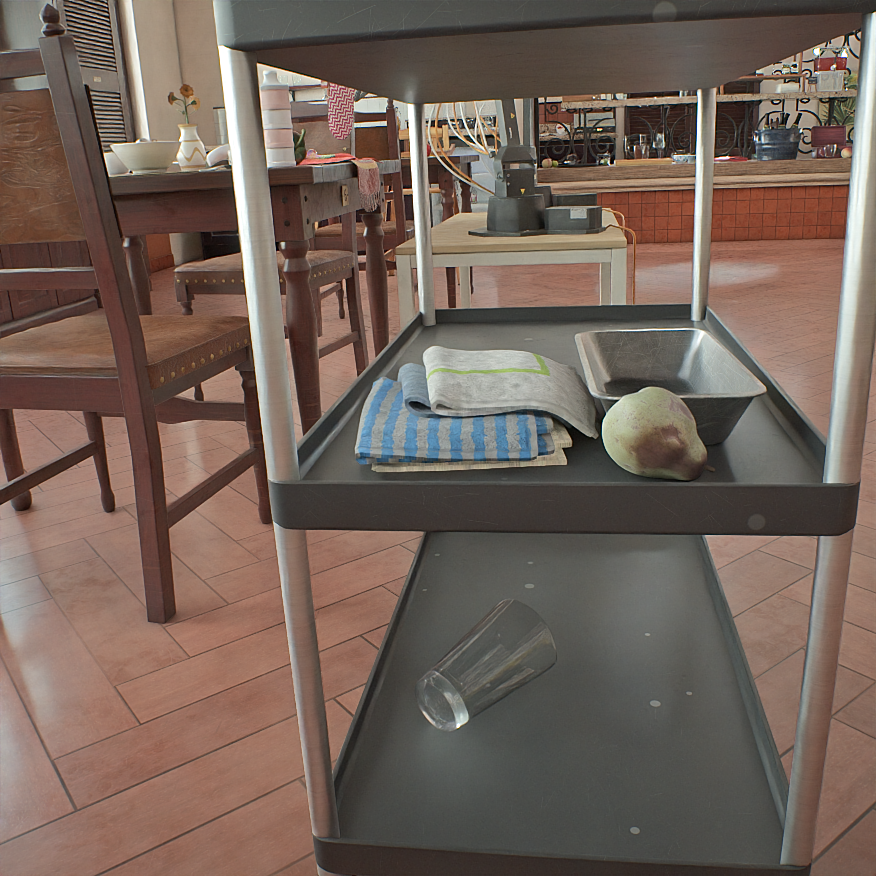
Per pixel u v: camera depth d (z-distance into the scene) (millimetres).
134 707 1272
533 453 724
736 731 922
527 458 722
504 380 782
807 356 3113
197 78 7177
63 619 1534
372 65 702
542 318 1348
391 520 660
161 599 1496
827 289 4468
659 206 6821
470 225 2222
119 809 1065
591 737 927
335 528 670
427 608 1212
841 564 625
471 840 794
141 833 1024
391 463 734
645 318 1323
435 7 540
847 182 6531
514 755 906
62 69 1202
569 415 764
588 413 785
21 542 1868
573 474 710
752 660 1310
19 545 1853
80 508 2044
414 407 783
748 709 956
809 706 668
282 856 982
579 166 6827
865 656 1301
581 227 1858
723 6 517
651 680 1021
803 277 4888
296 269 1750
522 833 799
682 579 1254
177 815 1052
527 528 646
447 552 1380
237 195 603
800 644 1343
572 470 719
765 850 762
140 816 1052
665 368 972
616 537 1401
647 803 827
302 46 564
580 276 5308
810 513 611
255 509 1987
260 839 1009
